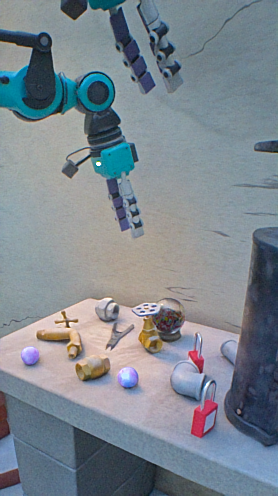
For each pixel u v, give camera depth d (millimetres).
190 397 637
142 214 879
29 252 1182
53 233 1085
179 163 765
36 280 1215
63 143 927
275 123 613
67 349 784
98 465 886
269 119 616
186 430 563
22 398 752
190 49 644
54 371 737
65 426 766
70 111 871
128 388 672
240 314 826
